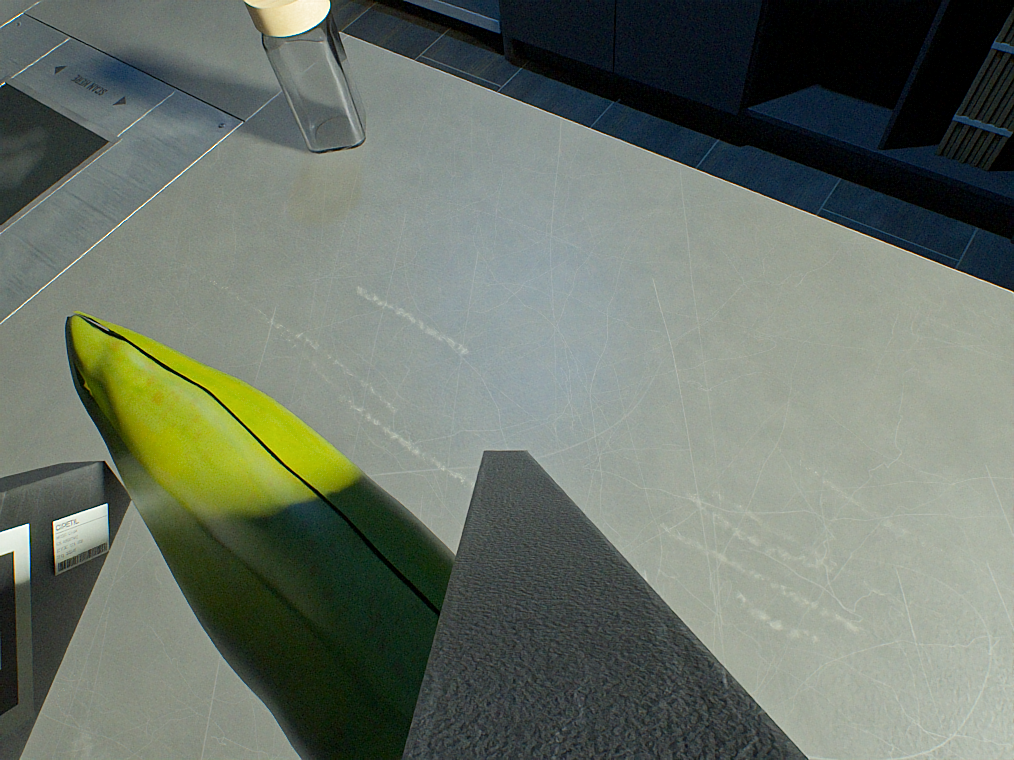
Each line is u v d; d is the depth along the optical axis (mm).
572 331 397
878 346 370
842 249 405
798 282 397
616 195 446
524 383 383
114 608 343
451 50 2053
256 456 98
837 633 302
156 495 98
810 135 1577
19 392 418
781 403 360
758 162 1692
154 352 107
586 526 62
